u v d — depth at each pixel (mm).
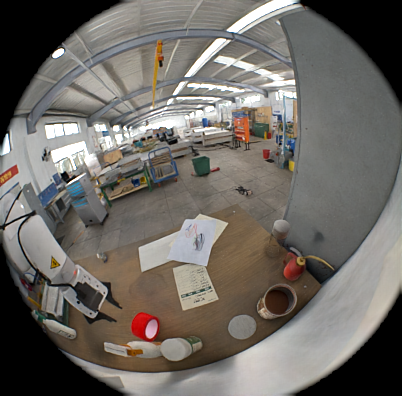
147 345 163
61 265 104
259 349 166
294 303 246
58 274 89
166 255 603
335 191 291
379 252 71
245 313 337
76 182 1593
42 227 87
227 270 506
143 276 504
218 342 254
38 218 82
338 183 274
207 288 447
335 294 150
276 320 282
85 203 1791
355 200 222
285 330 201
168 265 556
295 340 105
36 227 71
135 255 611
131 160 2687
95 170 5444
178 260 575
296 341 99
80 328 169
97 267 522
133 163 2693
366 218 186
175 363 176
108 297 194
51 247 95
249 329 278
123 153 5410
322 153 300
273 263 488
